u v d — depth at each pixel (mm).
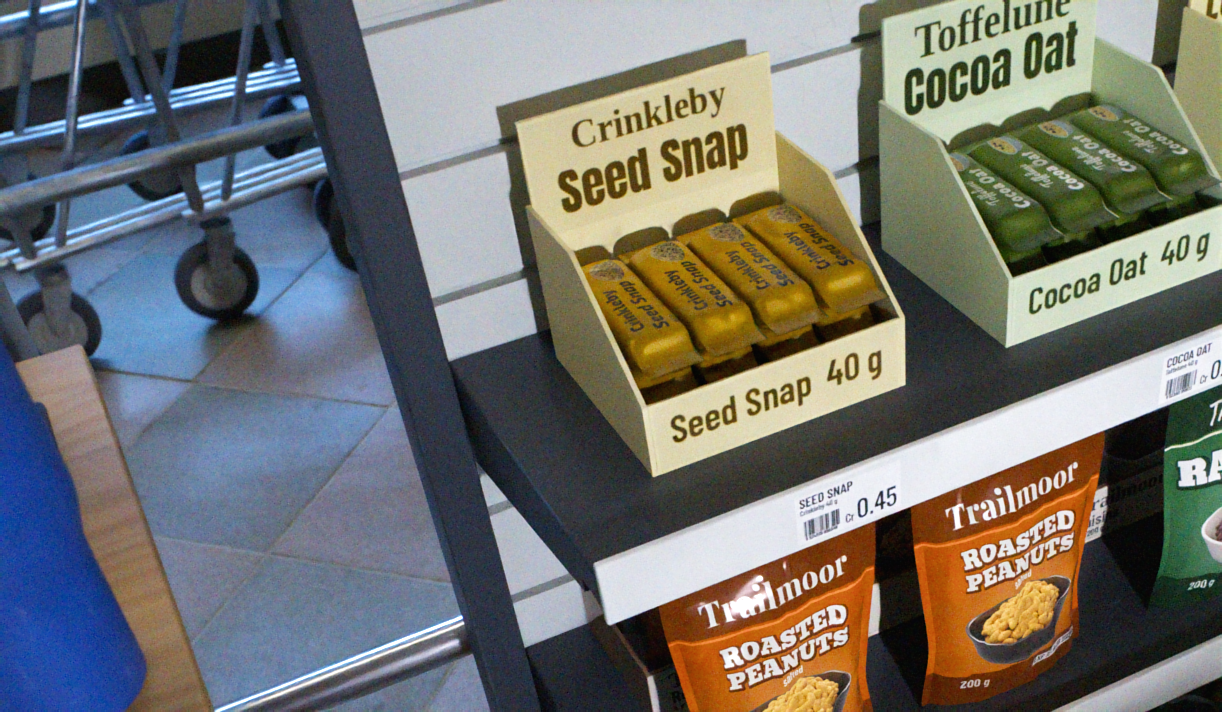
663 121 791
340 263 2403
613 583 714
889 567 983
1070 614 952
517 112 789
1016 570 888
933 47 841
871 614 991
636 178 804
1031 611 911
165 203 2204
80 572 529
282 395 2136
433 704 1656
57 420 716
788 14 827
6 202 1948
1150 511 1070
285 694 1046
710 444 769
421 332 822
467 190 802
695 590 743
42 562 505
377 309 809
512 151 801
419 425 857
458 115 775
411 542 1867
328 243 2455
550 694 990
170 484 1997
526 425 807
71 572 523
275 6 2968
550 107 796
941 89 860
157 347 2256
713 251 794
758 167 835
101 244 2154
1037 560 896
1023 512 871
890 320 776
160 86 2045
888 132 852
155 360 2229
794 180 829
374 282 791
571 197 793
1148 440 1030
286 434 2062
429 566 1830
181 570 1862
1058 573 915
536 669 1007
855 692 896
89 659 541
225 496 1968
